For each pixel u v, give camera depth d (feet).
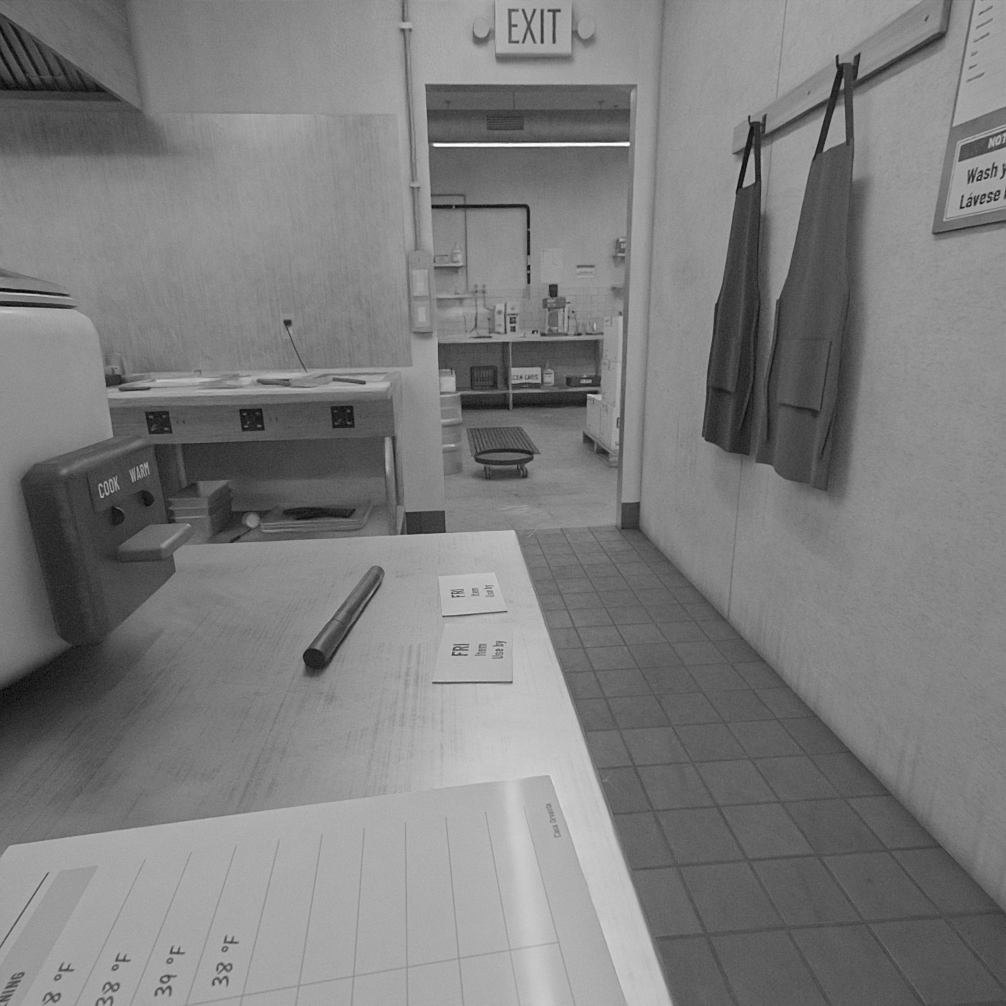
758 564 6.906
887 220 4.726
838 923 3.928
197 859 0.783
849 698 5.417
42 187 9.095
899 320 4.637
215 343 9.846
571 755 0.955
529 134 19.980
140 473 1.236
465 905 0.712
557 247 26.851
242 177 9.250
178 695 1.137
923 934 3.858
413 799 0.870
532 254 26.848
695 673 6.651
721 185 7.439
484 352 27.810
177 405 7.485
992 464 3.906
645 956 0.657
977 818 4.154
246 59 8.871
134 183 9.167
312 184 9.344
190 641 1.330
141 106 8.889
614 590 8.714
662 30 9.166
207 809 0.868
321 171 9.307
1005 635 3.871
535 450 18.111
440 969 0.644
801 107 5.661
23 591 1.050
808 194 5.389
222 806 0.872
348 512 9.464
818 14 5.488
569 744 0.980
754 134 6.256
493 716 1.053
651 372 10.216
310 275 9.682
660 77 9.310
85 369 1.184
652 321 10.067
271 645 1.304
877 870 4.291
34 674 1.220
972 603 4.100
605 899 0.720
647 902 4.080
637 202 9.779
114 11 8.300
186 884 0.749
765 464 6.658
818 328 5.296
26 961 0.667
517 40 8.933
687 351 8.665
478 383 28.162
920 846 4.478
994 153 3.789
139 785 0.917
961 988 3.560
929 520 4.427
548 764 0.937
